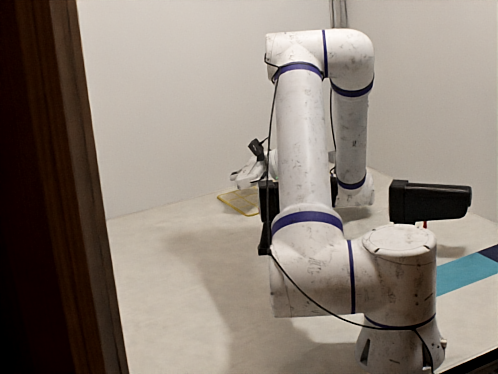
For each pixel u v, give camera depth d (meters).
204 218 2.786
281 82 2.122
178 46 2.790
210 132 2.932
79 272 0.927
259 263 2.453
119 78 2.724
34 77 0.841
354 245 1.853
